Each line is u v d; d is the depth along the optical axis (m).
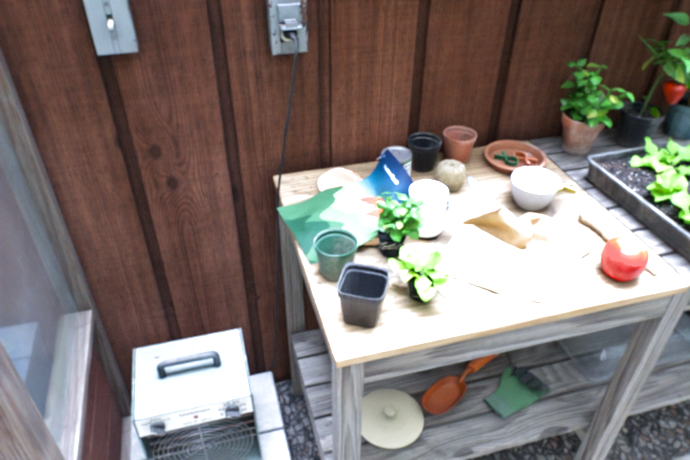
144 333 1.551
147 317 1.519
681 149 1.281
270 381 1.594
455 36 1.271
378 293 0.968
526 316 0.964
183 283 1.482
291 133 1.306
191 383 1.224
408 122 1.374
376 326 0.944
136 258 1.396
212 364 1.265
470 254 1.039
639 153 1.327
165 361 1.214
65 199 1.253
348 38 1.208
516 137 1.491
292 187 1.283
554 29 1.328
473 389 1.447
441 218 1.103
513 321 0.955
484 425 1.363
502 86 1.396
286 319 1.667
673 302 1.059
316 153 1.357
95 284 1.410
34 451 0.890
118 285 1.431
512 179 1.195
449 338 0.931
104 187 1.260
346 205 1.194
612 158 1.309
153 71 1.138
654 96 1.535
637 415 1.734
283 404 1.759
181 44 1.122
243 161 1.316
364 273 0.955
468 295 1.004
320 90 1.273
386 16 1.201
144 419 1.157
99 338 1.466
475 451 1.308
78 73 1.103
